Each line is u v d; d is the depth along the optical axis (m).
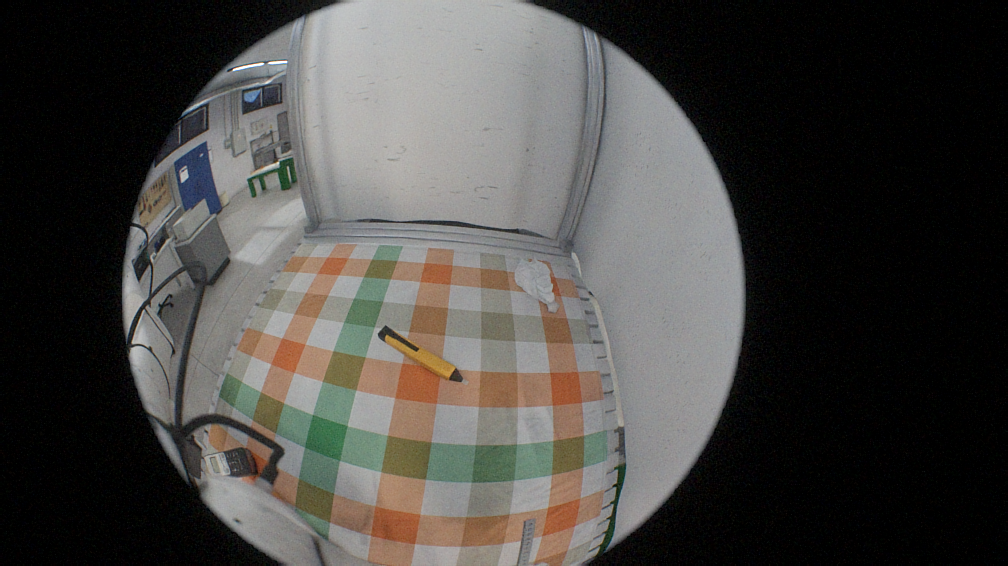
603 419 0.250
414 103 0.371
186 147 1.276
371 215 0.614
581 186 0.417
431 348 0.355
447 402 0.296
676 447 0.086
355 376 0.318
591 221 0.442
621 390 0.273
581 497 0.165
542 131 0.383
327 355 0.338
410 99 0.362
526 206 0.547
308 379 0.306
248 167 3.744
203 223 1.253
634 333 0.271
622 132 0.227
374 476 0.217
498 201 0.537
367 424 0.269
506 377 0.320
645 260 0.254
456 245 0.534
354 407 0.285
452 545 0.141
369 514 0.174
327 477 0.205
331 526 0.146
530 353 0.346
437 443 0.255
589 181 0.401
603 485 0.167
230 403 0.246
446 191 0.547
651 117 0.123
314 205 0.566
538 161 0.446
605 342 1.186
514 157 0.442
